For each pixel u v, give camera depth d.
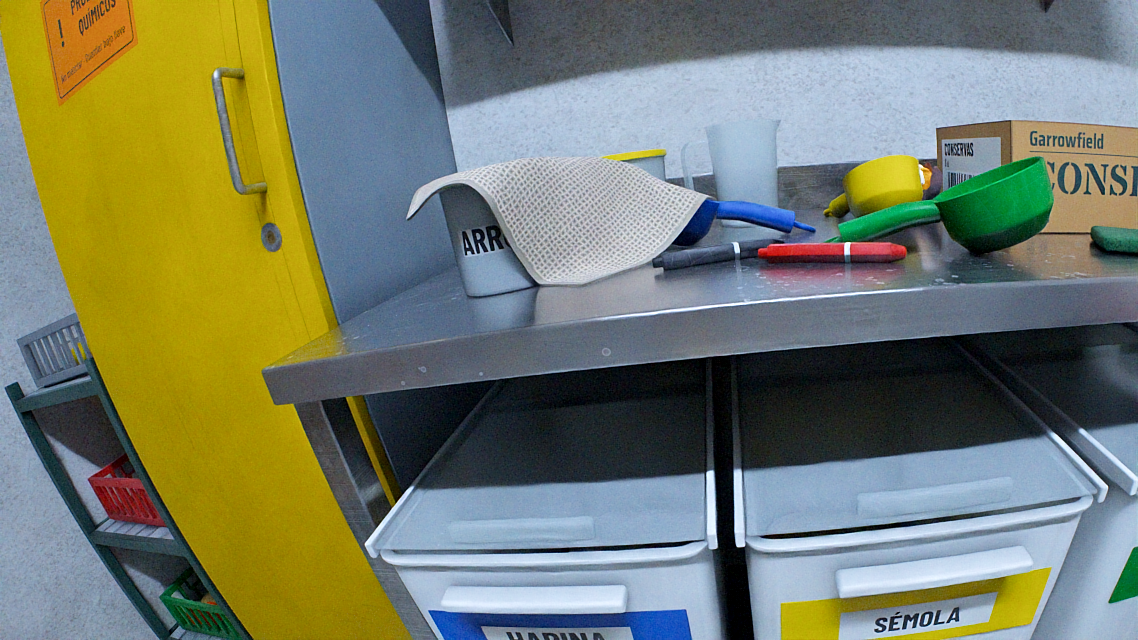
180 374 0.588
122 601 0.905
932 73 0.769
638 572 0.443
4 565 0.612
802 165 0.839
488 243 0.487
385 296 0.663
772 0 0.739
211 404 0.606
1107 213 0.489
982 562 0.395
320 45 0.496
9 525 0.640
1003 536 0.408
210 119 0.437
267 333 0.553
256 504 0.682
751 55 0.783
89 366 0.603
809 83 0.797
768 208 0.608
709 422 0.598
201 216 0.488
